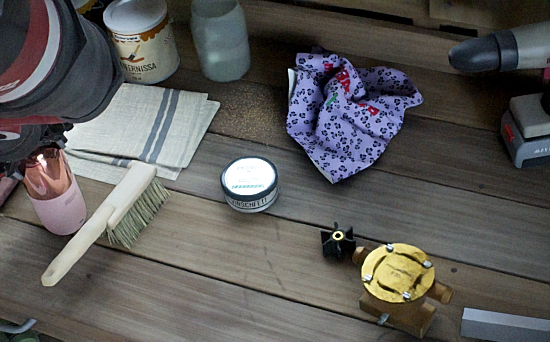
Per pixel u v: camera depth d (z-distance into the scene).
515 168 1.212
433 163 1.234
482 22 1.268
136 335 1.089
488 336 1.027
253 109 1.347
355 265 1.129
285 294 1.110
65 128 1.060
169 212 1.223
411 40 1.338
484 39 1.076
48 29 0.518
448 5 1.267
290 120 1.295
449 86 1.338
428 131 1.278
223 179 1.206
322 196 1.214
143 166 1.205
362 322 1.070
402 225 1.165
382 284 0.998
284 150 1.281
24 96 0.552
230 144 1.301
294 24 1.409
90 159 1.301
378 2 1.336
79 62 0.581
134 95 1.381
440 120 1.295
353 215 1.186
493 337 1.026
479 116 1.288
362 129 1.264
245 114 1.341
